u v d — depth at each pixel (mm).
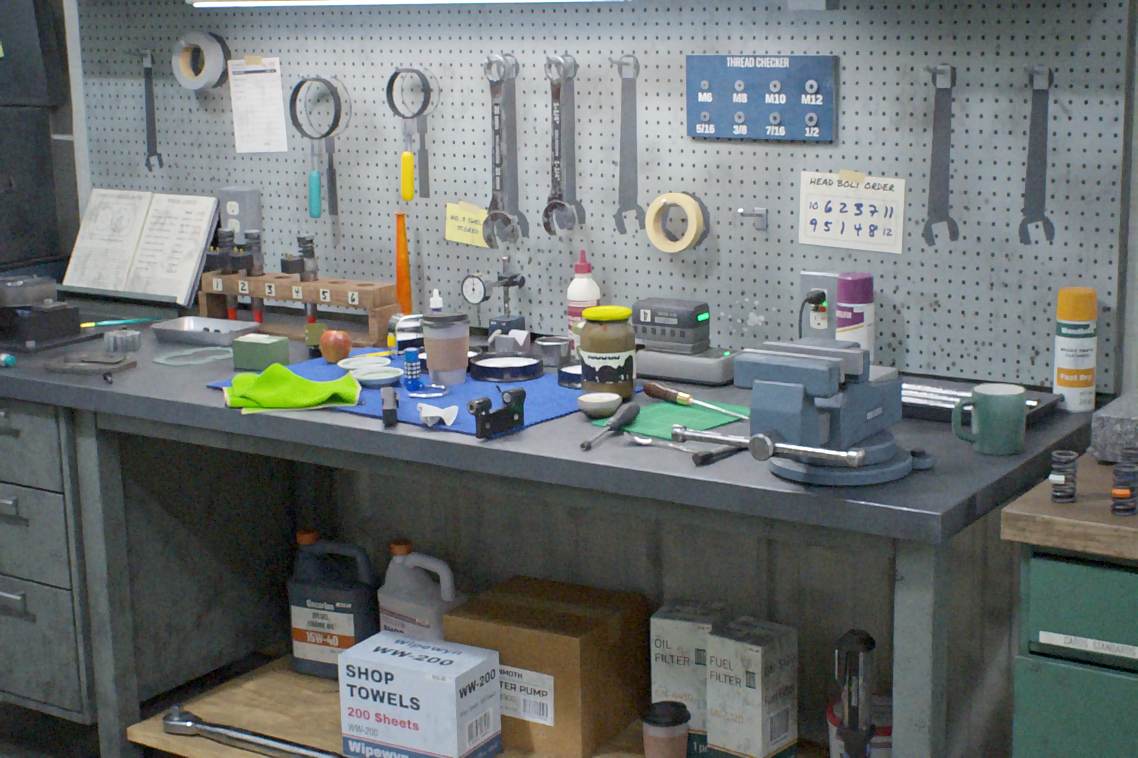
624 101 3519
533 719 3491
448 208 3800
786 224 3376
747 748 3317
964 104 3146
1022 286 3149
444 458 2984
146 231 4189
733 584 3647
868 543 2647
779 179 3367
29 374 3555
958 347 3234
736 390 3279
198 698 3803
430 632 3716
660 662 3433
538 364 3389
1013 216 3134
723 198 3439
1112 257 3053
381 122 3857
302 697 3795
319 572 3868
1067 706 2550
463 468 2967
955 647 3407
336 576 3877
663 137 3486
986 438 2802
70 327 3881
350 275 3983
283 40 3964
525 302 3737
